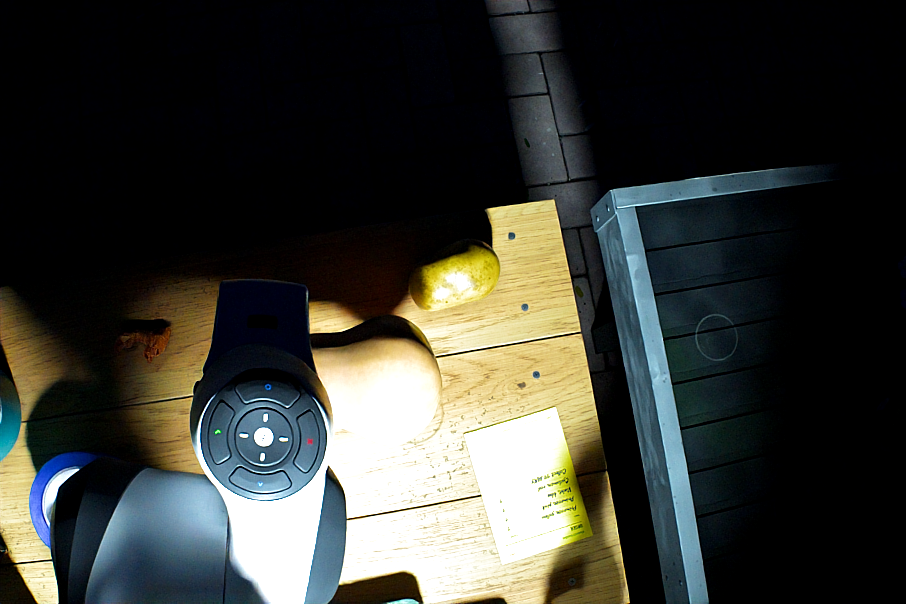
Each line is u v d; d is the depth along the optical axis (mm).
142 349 936
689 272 1190
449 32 1989
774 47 2093
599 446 978
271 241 973
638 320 1101
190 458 923
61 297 934
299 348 617
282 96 1916
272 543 489
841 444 1177
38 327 925
